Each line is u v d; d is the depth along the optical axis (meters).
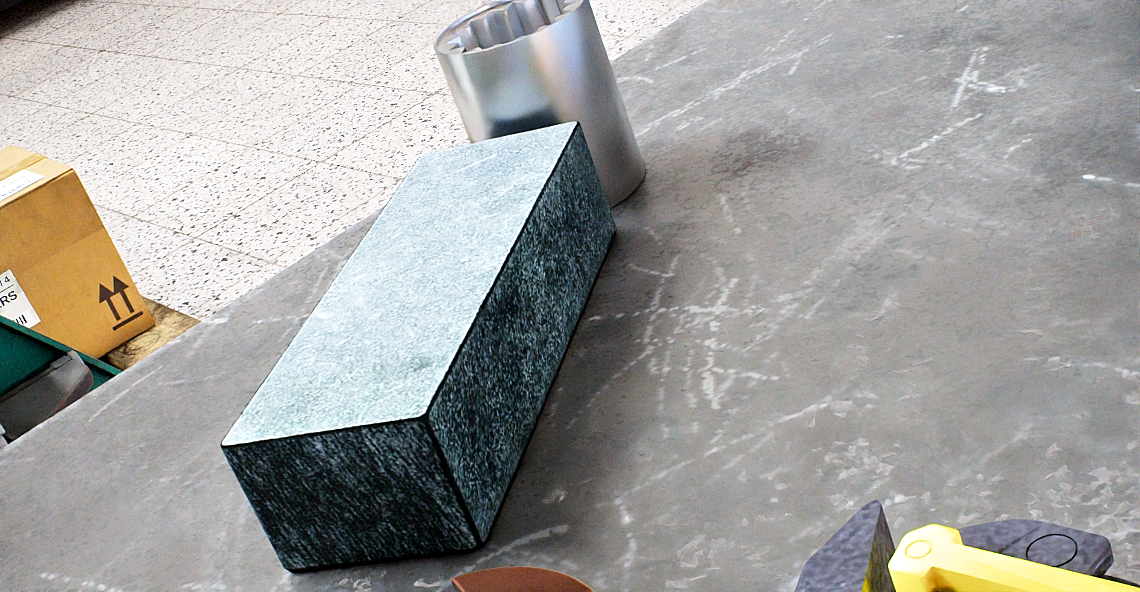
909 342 0.242
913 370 0.235
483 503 0.232
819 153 0.313
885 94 0.328
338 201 2.822
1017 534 0.166
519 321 0.257
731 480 0.226
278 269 2.631
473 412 0.234
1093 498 0.197
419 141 2.964
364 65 3.534
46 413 1.838
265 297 0.341
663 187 0.324
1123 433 0.206
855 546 0.160
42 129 3.975
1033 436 0.212
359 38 3.750
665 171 0.331
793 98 0.343
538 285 0.267
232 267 2.707
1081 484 0.200
